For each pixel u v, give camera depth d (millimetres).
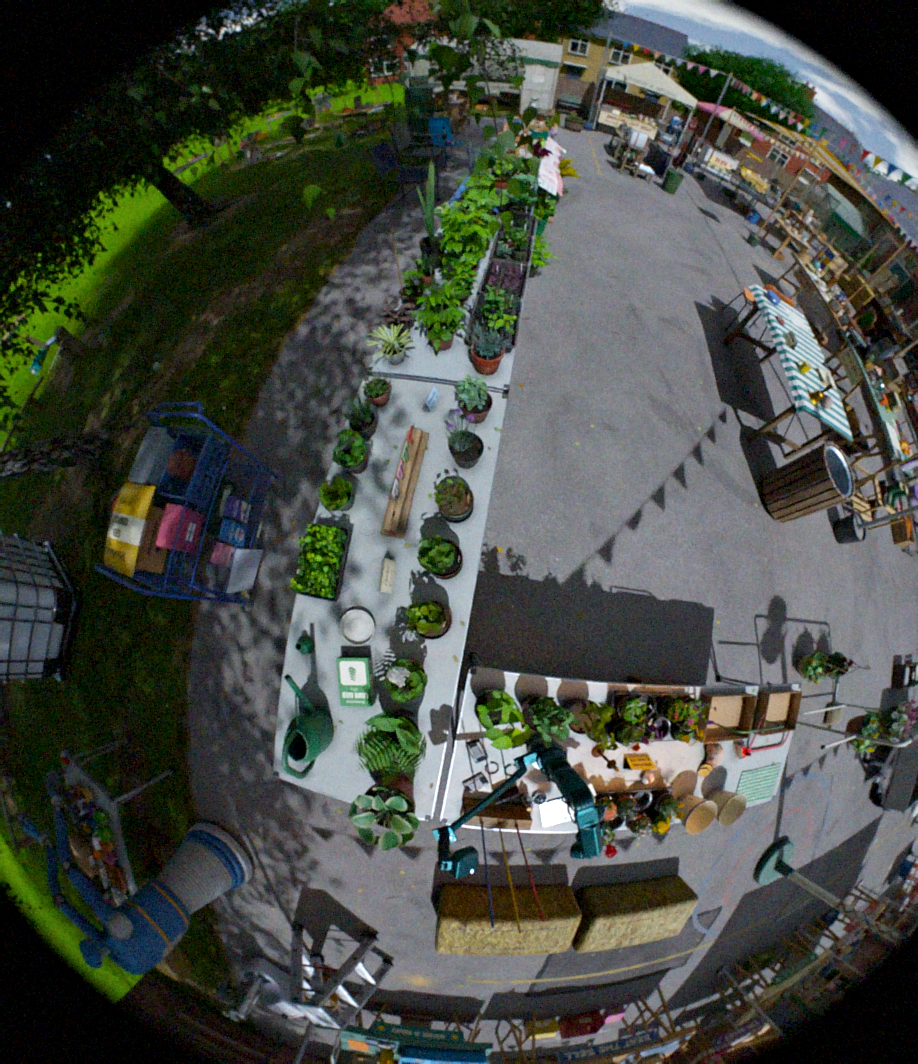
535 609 1897
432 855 1517
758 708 1118
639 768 1019
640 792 1011
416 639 1169
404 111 287
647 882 1415
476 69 3982
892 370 1530
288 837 1472
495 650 1838
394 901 1396
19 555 1174
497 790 871
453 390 1398
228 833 1383
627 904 1212
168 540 1131
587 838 623
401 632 1172
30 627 1099
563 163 2598
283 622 1811
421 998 1060
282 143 4193
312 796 1570
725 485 2142
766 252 3434
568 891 1381
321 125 4569
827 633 1911
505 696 968
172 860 932
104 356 2310
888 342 1533
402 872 1467
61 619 1444
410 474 1255
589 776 1069
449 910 1197
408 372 1413
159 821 1335
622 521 2036
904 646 1887
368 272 2492
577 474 2091
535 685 1148
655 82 2578
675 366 2374
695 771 1068
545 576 1941
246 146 3286
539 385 2233
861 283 3115
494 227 544
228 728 1626
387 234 2670
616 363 2328
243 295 2440
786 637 1898
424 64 3486
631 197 3298
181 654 1705
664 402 2271
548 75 3146
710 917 1285
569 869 1505
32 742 1180
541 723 934
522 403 2191
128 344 2335
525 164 431
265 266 2556
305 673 1117
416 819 827
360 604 1186
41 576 1333
